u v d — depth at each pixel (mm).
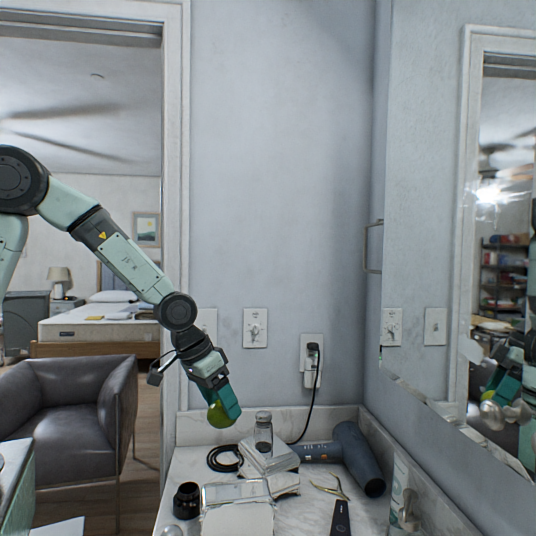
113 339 3981
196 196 966
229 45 956
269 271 1000
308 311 1019
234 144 971
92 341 3955
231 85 962
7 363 4318
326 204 1010
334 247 1019
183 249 953
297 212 1001
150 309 4090
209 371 628
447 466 655
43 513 1857
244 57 962
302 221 1004
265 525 631
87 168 5469
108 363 2237
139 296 596
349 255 1025
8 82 2718
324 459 898
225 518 615
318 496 785
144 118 3398
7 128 3741
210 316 983
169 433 983
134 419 2186
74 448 1690
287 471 764
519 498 496
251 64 966
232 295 992
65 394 2091
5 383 1837
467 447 602
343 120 1003
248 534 626
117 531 1727
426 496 683
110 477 1717
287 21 971
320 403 1038
